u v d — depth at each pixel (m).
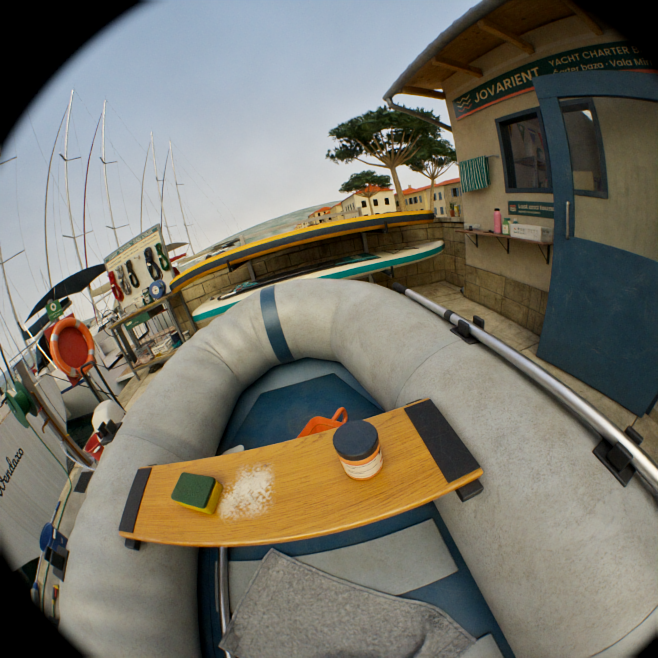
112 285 1.899
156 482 0.329
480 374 0.439
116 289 2.000
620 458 0.165
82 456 0.951
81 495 0.715
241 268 2.578
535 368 0.365
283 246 1.912
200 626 0.204
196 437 0.615
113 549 0.166
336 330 0.893
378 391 0.707
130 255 1.901
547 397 0.341
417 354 0.588
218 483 0.323
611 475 0.170
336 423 0.746
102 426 0.398
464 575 0.343
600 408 0.922
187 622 0.164
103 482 0.279
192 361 0.761
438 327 0.628
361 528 0.513
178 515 0.271
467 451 0.332
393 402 0.609
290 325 0.961
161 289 2.006
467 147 1.621
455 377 0.467
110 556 0.148
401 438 0.388
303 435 0.726
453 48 0.636
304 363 1.166
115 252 1.779
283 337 0.970
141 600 0.122
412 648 0.202
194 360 0.772
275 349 0.989
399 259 2.329
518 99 0.789
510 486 0.265
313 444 0.407
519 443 0.297
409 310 0.727
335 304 0.922
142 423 0.482
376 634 0.249
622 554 0.076
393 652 0.200
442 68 0.991
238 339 0.907
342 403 0.967
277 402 1.035
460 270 2.898
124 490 0.295
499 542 0.229
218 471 0.364
